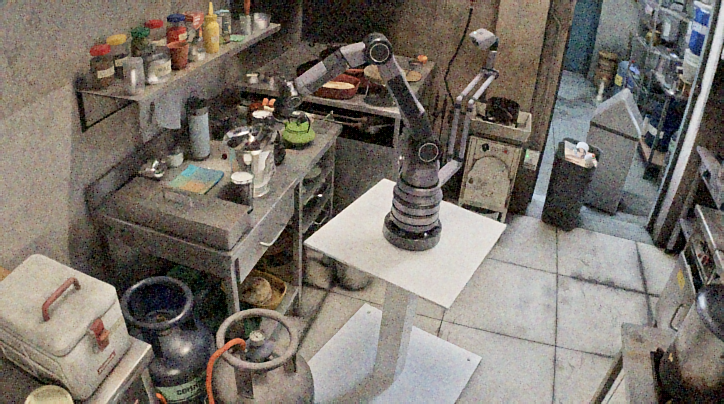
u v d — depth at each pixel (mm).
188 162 2074
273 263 2514
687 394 1207
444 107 2936
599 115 3310
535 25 2721
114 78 1563
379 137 2558
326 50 2800
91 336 1034
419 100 2866
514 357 2384
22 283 1068
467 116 1790
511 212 3476
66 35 1421
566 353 2410
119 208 1696
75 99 1544
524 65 2857
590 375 2285
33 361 1010
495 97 2932
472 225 1924
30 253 1468
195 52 1834
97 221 1798
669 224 3140
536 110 3084
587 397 2170
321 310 2583
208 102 2382
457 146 3369
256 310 1533
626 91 3341
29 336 952
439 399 2144
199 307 2128
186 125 2243
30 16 1248
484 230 1902
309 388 1529
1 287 1044
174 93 1821
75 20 1440
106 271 1904
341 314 2571
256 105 2341
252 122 2298
